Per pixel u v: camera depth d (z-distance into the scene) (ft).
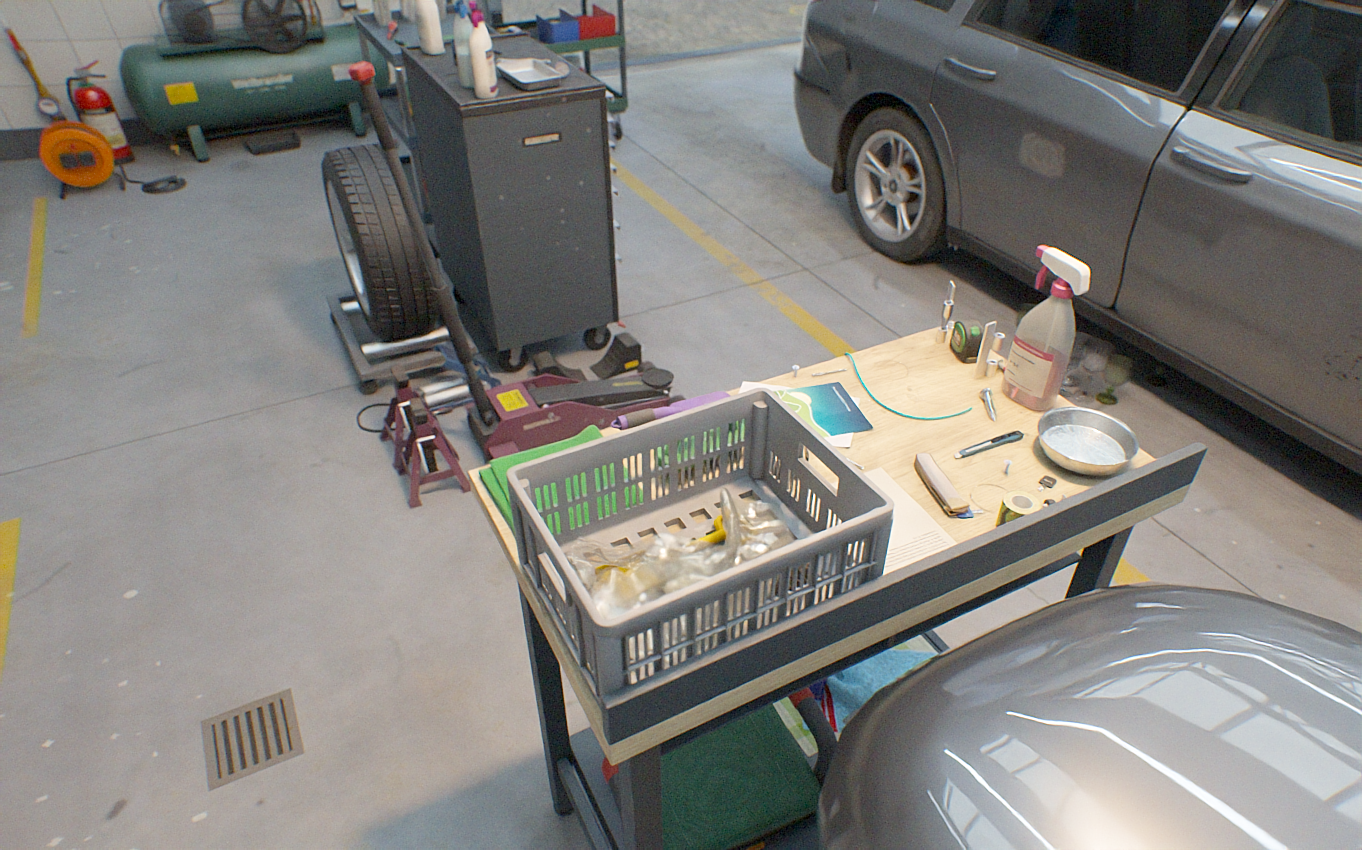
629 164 15.984
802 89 13.694
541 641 5.108
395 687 7.058
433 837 6.091
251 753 6.595
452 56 9.867
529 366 10.733
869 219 13.209
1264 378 8.556
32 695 7.000
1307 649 3.120
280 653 7.319
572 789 5.663
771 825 5.146
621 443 3.918
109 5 15.320
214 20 16.069
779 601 3.510
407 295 9.652
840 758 3.290
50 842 6.093
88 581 7.939
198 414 9.926
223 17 14.891
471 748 6.631
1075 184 9.726
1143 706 2.918
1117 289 9.765
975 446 4.721
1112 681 3.038
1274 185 7.955
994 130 10.508
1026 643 3.309
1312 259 7.760
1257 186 8.063
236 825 6.150
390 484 8.995
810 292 12.243
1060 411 4.796
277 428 9.727
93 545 8.296
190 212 14.226
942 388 5.180
